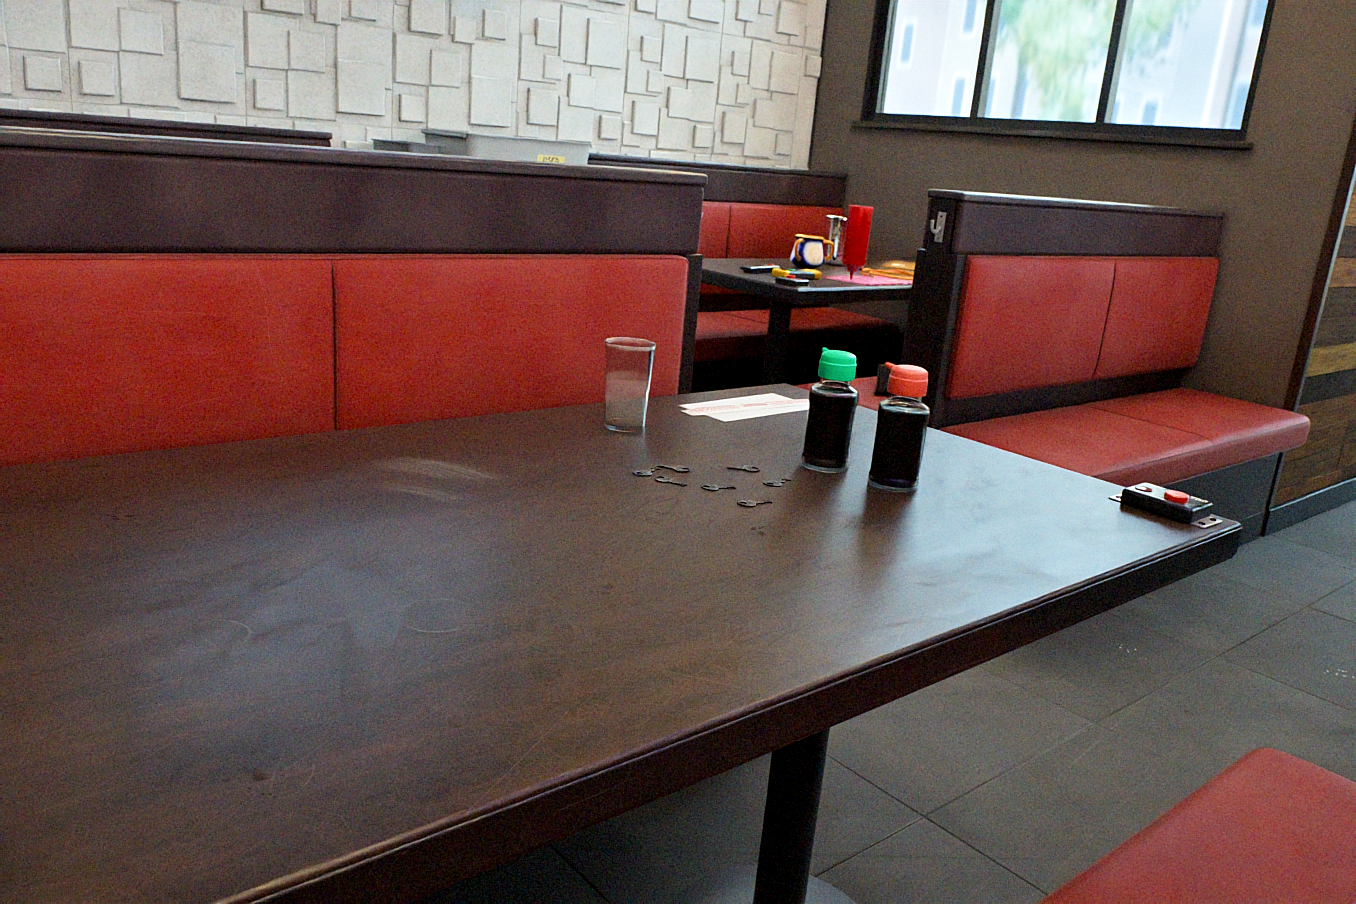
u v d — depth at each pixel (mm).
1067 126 4044
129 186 1421
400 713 699
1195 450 2906
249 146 1505
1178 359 3597
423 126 3744
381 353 1685
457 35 3715
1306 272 3427
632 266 1969
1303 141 3386
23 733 639
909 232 4615
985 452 1487
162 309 1456
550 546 1006
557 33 3963
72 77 3024
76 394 1414
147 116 3167
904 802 1933
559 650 804
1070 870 1780
